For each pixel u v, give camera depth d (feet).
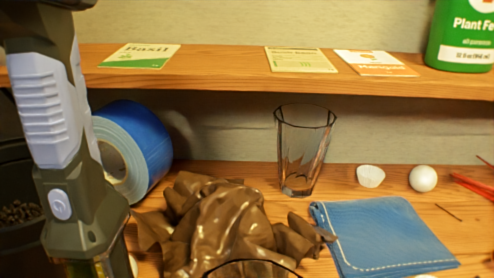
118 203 0.831
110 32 1.911
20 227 1.001
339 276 1.437
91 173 0.737
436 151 2.242
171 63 1.607
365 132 2.195
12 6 0.528
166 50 1.756
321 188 1.978
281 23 1.908
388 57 1.786
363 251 1.533
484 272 1.456
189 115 2.109
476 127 2.150
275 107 2.098
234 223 1.478
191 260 1.360
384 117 2.124
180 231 1.513
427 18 1.900
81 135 0.700
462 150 2.242
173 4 1.869
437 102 2.096
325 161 2.255
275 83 1.504
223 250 1.429
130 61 1.589
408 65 1.716
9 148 1.445
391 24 1.911
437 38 1.627
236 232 1.367
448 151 2.243
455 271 1.463
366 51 1.867
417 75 1.562
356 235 1.624
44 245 0.728
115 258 0.837
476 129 2.154
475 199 1.910
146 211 1.761
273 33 1.925
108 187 0.822
